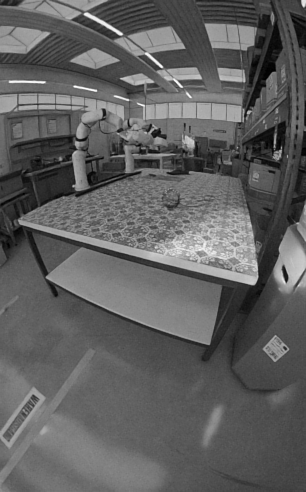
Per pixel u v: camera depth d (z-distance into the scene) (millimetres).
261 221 1309
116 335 1024
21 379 650
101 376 784
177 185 1344
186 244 600
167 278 1146
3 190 1579
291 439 328
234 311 572
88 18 1388
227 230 692
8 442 257
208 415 592
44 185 2770
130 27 2277
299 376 485
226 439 457
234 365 774
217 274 506
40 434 399
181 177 1649
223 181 1598
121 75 6511
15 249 1862
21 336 909
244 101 2327
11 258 1691
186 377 793
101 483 236
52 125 2388
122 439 486
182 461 380
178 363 869
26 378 667
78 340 967
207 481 255
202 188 1285
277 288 559
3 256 1594
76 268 1221
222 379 761
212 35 2763
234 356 831
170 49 3848
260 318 651
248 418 533
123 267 1240
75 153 1047
